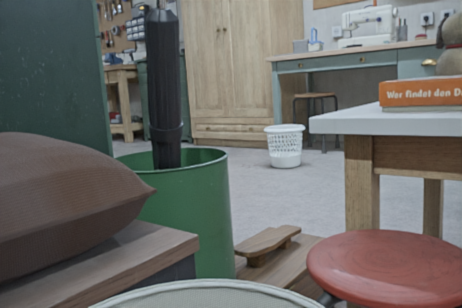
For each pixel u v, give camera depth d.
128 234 0.438
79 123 0.704
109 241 0.421
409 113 0.723
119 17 5.227
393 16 2.767
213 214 0.621
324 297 0.573
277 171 2.598
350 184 0.791
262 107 3.413
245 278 0.882
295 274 0.884
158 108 0.539
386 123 0.683
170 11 0.494
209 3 3.563
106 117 0.756
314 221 1.637
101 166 0.381
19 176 0.328
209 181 0.610
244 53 3.423
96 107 0.729
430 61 2.398
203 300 0.235
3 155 0.346
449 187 1.966
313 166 2.669
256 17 3.286
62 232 0.339
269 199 1.991
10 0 0.602
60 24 0.666
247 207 1.887
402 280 0.552
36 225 0.318
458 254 0.616
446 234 1.407
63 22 0.670
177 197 0.585
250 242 0.946
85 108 0.711
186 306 0.235
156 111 0.543
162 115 0.542
